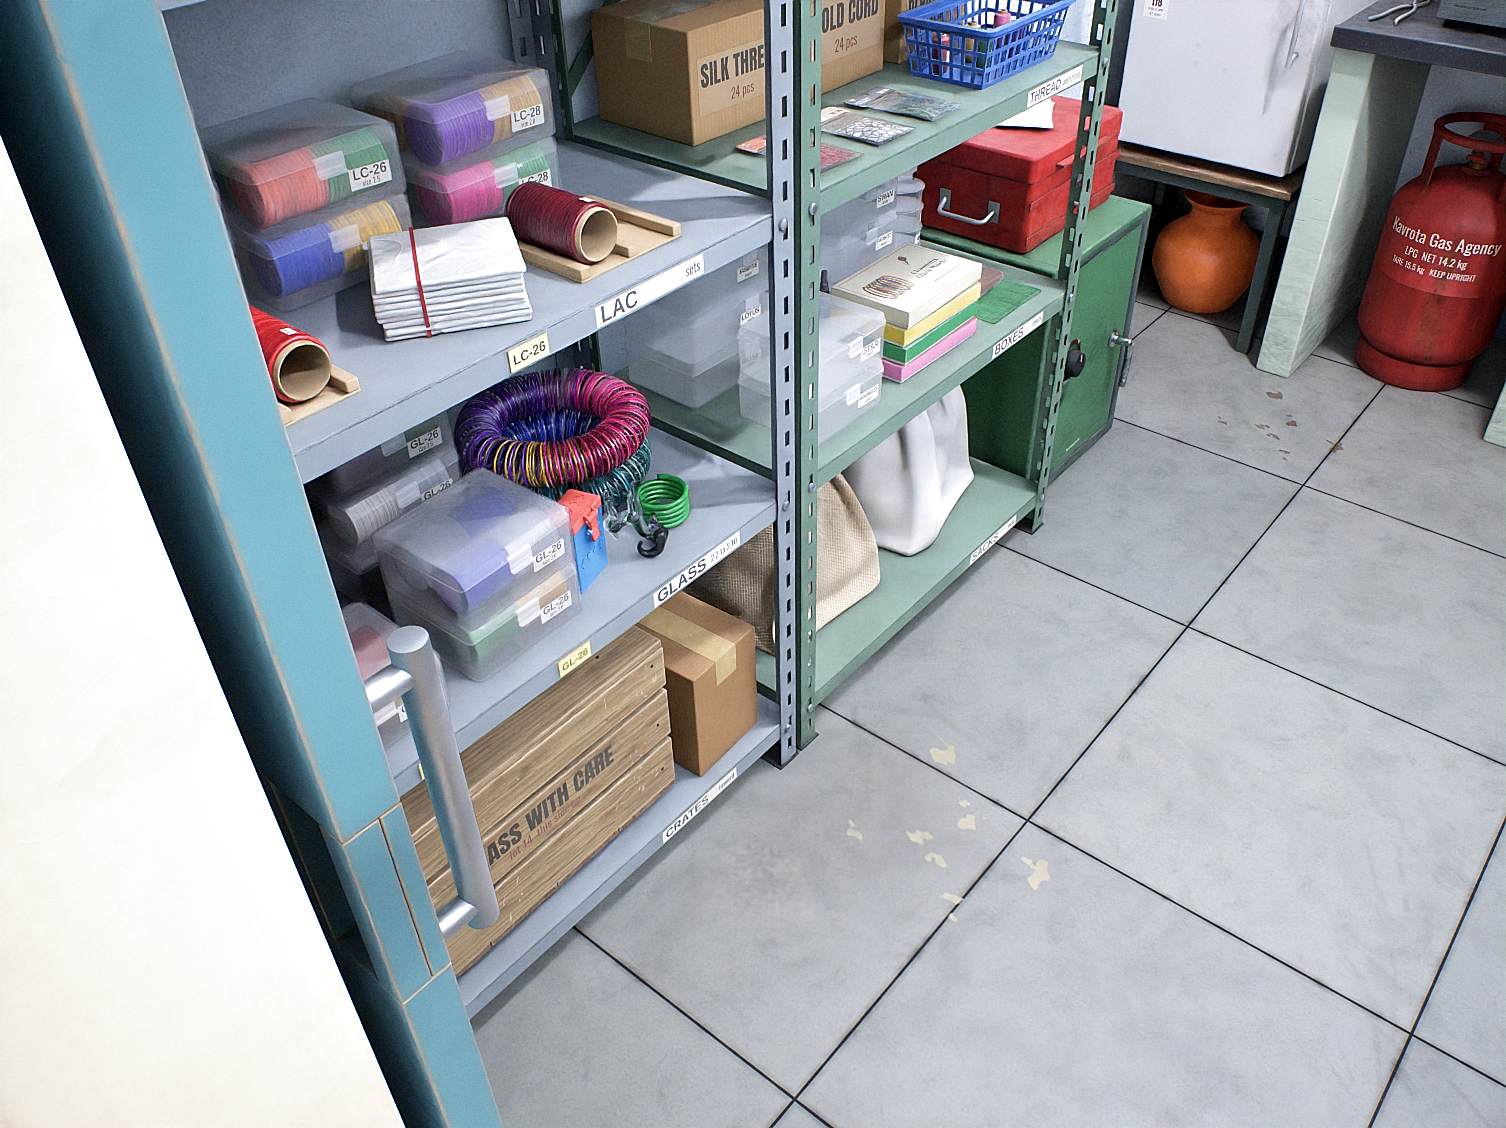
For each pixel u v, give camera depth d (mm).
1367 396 2937
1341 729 2073
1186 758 2031
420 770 1339
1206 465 2718
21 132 408
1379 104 2699
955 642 2274
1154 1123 1541
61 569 423
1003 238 2332
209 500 465
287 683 521
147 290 407
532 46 1618
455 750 680
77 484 416
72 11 356
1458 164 2785
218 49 1324
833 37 1763
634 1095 1590
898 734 2092
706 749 1873
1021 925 1782
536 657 1458
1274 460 2727
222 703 500
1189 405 2922
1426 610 2311
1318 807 1941
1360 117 2616
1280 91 2733
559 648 1470
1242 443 2785
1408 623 2283
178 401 434
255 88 1374
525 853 1616
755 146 1607
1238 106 2811
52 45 358
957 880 1849
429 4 1503
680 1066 1621
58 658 435
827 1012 1679
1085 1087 1583
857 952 1754
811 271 1548
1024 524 2553
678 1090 1595
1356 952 1729
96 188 388
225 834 528
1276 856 1867
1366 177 2858
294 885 574
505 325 1233
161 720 480
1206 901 1806
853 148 1614
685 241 1387
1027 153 2228
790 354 1584
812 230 1515
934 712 2132
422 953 670
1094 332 2535
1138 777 2002
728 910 1817
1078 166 2099
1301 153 2868
